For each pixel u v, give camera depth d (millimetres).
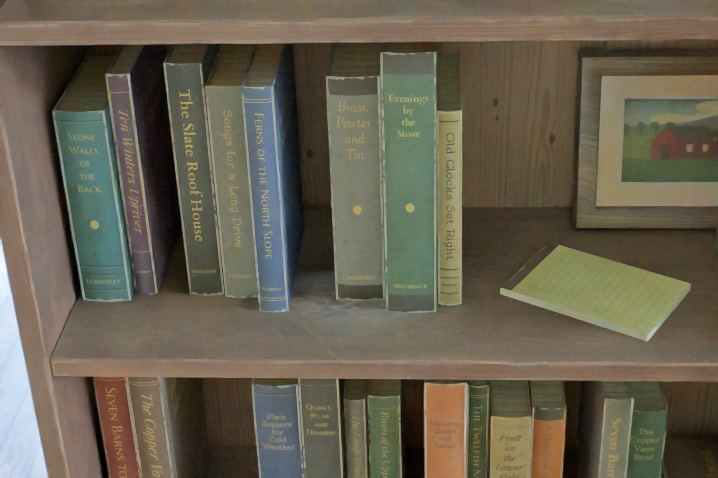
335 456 1326
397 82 1100
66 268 1227
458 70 1202
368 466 1384
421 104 1110
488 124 1340
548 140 1346
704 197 1324
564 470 1517
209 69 1172
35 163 1132
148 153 1219
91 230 1211
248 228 1210
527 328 1190
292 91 1255
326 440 1314
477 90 1322
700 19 975
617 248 1306
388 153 1137
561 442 1321
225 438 1572
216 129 1160
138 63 1178
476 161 1363
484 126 1342
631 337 1172
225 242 1220
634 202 1330
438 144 1143
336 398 1289
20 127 1091
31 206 1121
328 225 1365
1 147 1059
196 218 1212
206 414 1555
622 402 1258
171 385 1330
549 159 1357
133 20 1003
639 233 1330
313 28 996
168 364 1167
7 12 1027
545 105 1326
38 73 1140
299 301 1241
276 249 1191
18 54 1086
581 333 1180
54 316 1189
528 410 1299
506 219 1364
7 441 2309
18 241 1104
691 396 1503
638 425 1314
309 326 1204
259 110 1120
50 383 1181
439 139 1141
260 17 1000
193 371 1169
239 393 1536
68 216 1233
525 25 985
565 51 1295
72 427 1247
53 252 1185
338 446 1320
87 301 1253
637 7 993
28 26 1008
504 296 1237
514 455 1309
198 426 1479
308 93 1335
